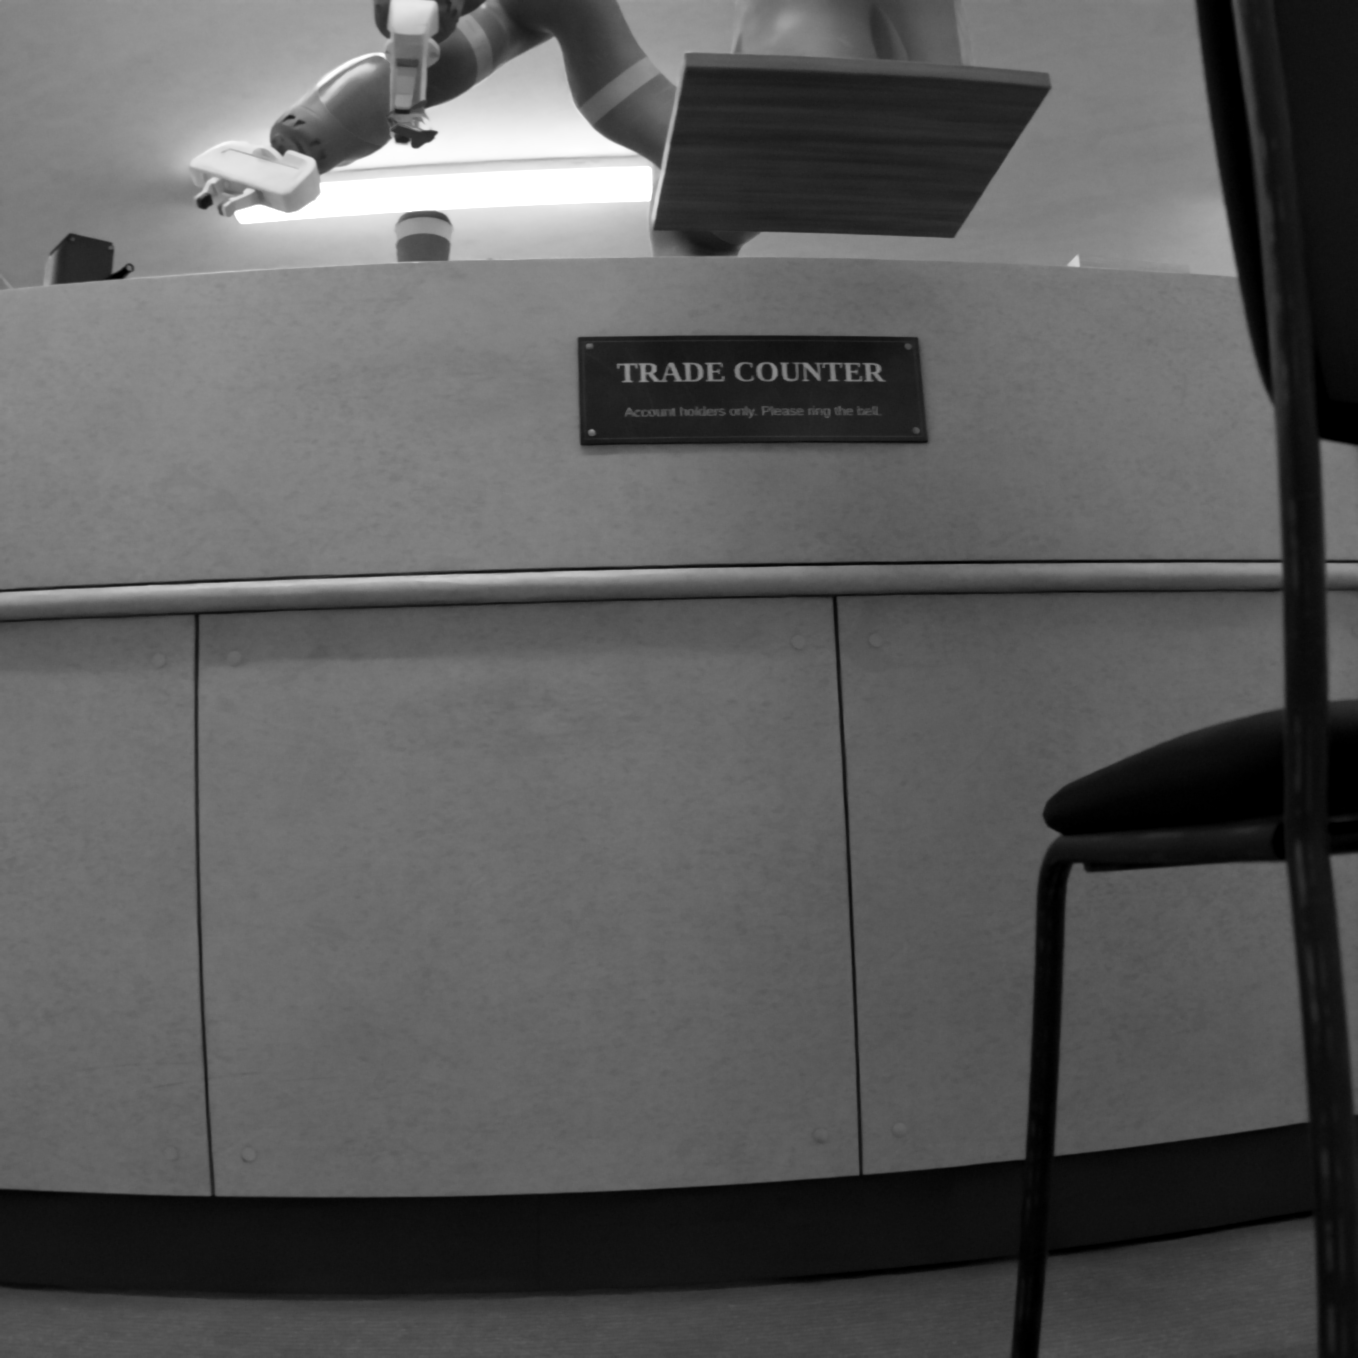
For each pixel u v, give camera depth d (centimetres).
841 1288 136.9
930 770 146.2
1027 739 147.4
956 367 152.0
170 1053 136.2
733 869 143.2
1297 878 64.2
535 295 149.4
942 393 151.4
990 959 143.9
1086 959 144.7
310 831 140.5
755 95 117.4
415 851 141.0
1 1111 133.8
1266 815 73.4
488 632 144.6
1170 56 364.5
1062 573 148.4
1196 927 146.1
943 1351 114.2
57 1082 134.7
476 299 148.9
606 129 207.2
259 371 146.0
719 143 125.8
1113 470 151.8
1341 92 67.1
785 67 113.4
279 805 140.6
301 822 140.5
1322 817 64.4
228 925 138.5
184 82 360.5
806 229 144.5
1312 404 64.5
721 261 151.6
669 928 141.9
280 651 142.7
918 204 138.9
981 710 147.5
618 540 146.4
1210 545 151.5
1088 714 148.3
